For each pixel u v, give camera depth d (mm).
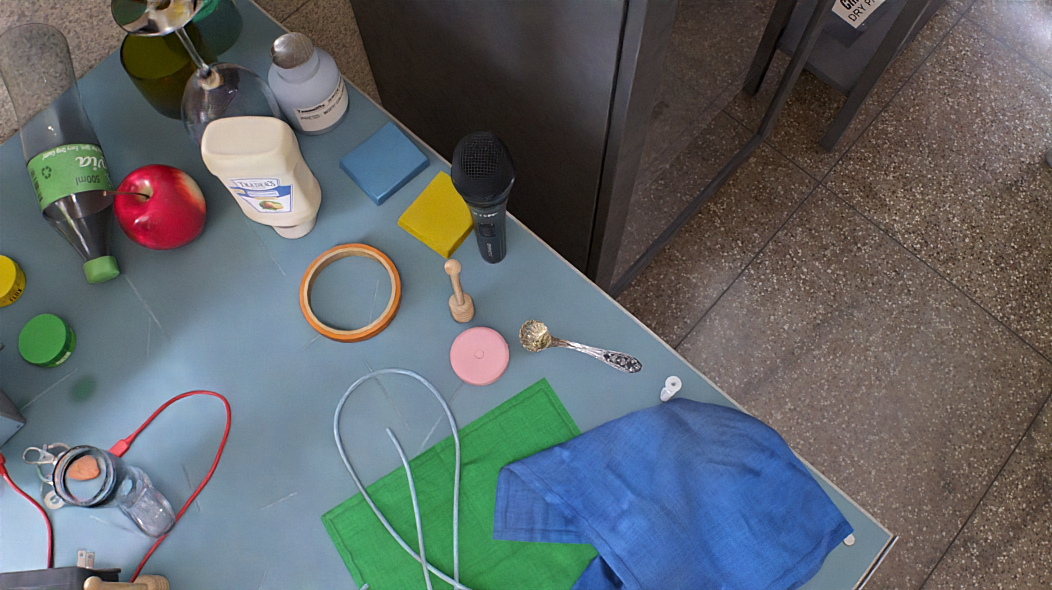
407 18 965
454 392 680
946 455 1420
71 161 677
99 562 629
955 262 1550
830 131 1576
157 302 706
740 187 1601
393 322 701
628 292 1523
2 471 627
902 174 1616
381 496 649
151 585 599
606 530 633
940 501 1392
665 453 637
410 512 645
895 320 1508
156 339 694
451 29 901
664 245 1466
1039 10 1770
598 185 938
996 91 1689
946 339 1495
